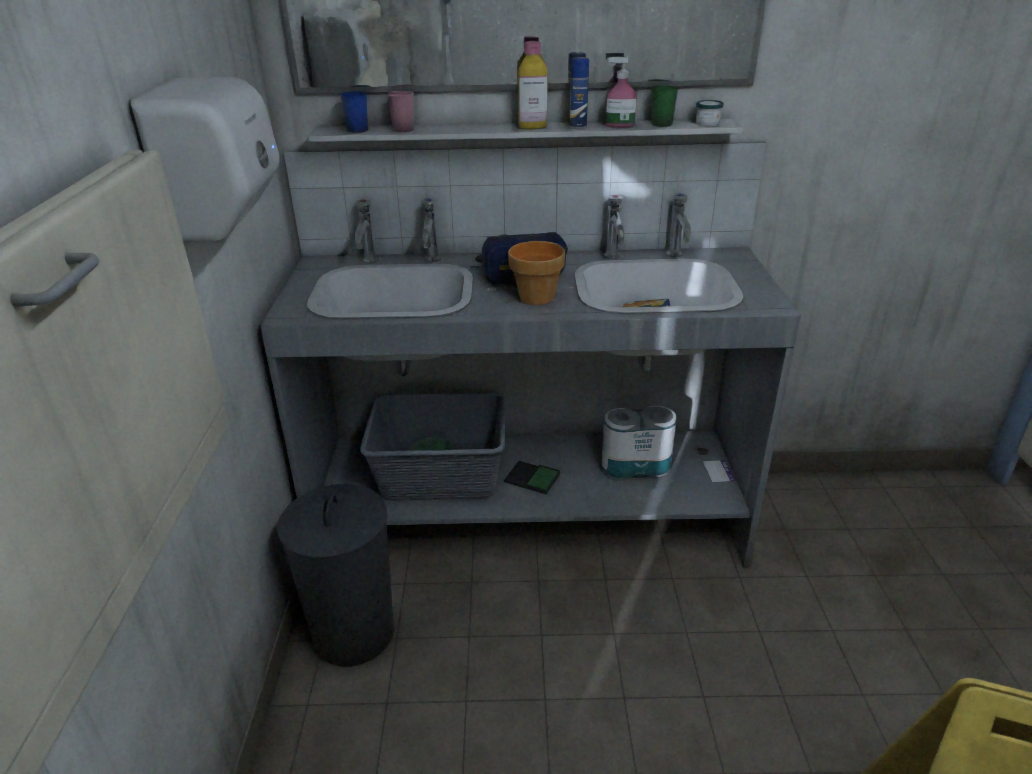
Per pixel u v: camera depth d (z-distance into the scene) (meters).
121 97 1.244
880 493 2.566
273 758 1.788
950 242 2.232
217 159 1.298
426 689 1.938
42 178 1.029
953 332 2.390
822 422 2.566
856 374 2.467
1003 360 2.446
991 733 1.234
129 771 1.230
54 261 0.907
